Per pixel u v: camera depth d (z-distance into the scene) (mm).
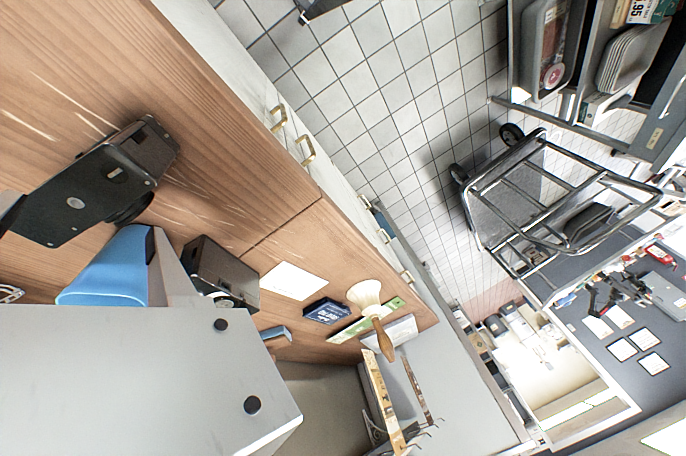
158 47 138
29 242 193
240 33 735
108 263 173
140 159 134
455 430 715
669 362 2281
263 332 474
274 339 465
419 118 1205
